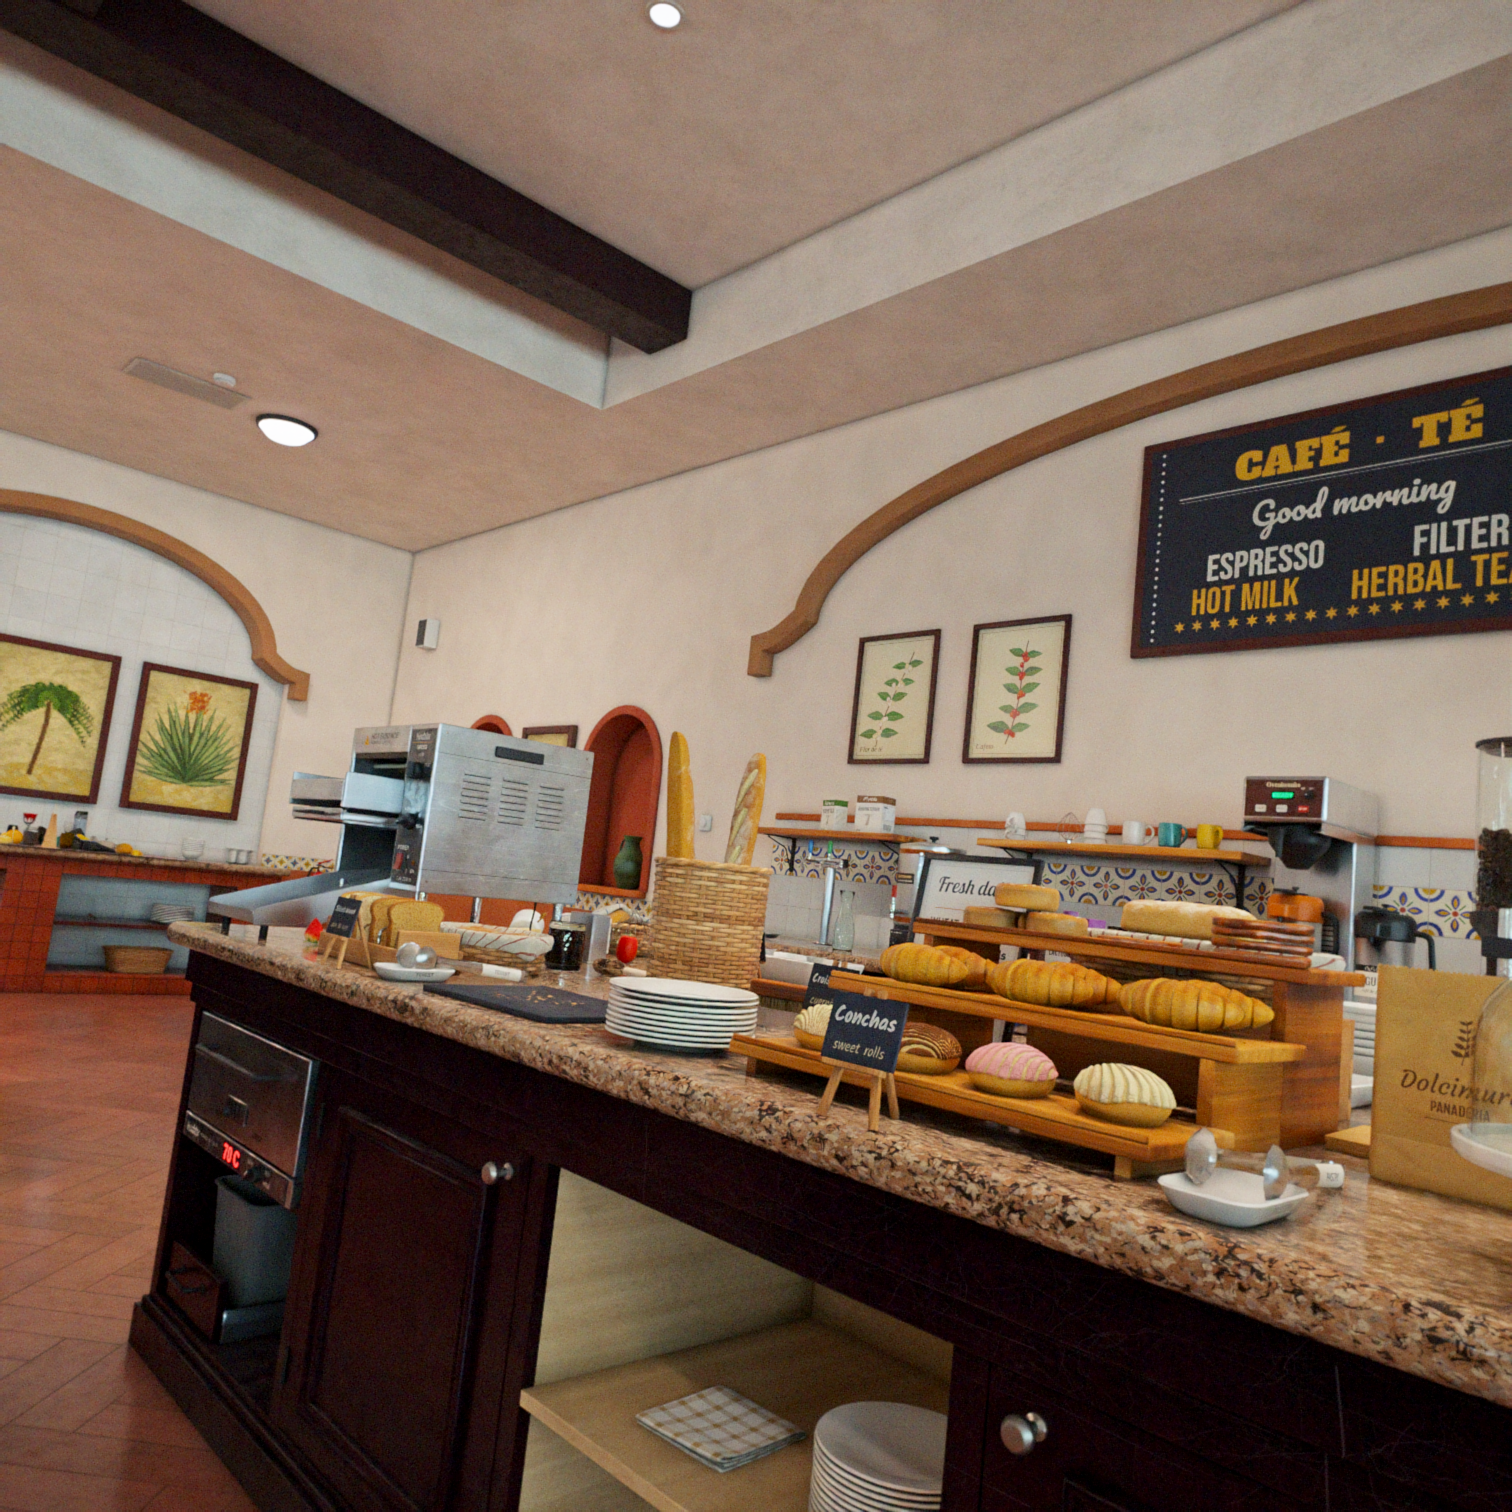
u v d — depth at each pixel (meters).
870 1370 1.692
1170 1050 1.151
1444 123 3.360
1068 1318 0.949
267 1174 2.159
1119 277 4.338
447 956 2.093
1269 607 4.151
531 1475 1.518
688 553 6.760
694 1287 1.714
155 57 3.993
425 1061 1.771
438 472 7.399
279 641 8.701
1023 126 4.225
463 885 2.556
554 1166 1.548
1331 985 1.266
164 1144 4.104
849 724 5.605
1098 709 4.623
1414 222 3.826
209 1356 2.243
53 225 4.815
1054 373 5.042
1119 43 3.779
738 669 6.270
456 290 5.532
